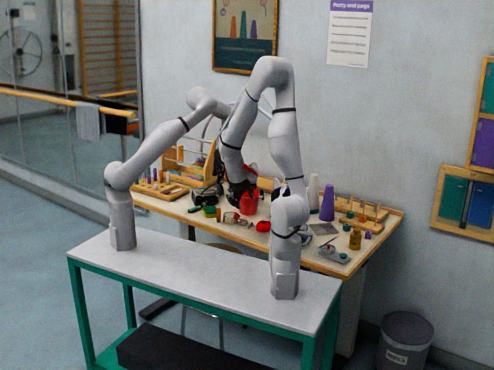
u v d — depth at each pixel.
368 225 1.877
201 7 2.397
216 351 1.757
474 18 1.659
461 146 1.826
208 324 2.412
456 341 2.067
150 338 1.808
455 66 1.753
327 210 1.937
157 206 2.034
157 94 2.771
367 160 2.092
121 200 1.571
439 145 1.879
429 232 2.009
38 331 2.245
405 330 1.956
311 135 2.227
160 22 2.597
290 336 1.271
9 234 3.270
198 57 2.503
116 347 1.741
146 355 1.709
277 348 2.249
